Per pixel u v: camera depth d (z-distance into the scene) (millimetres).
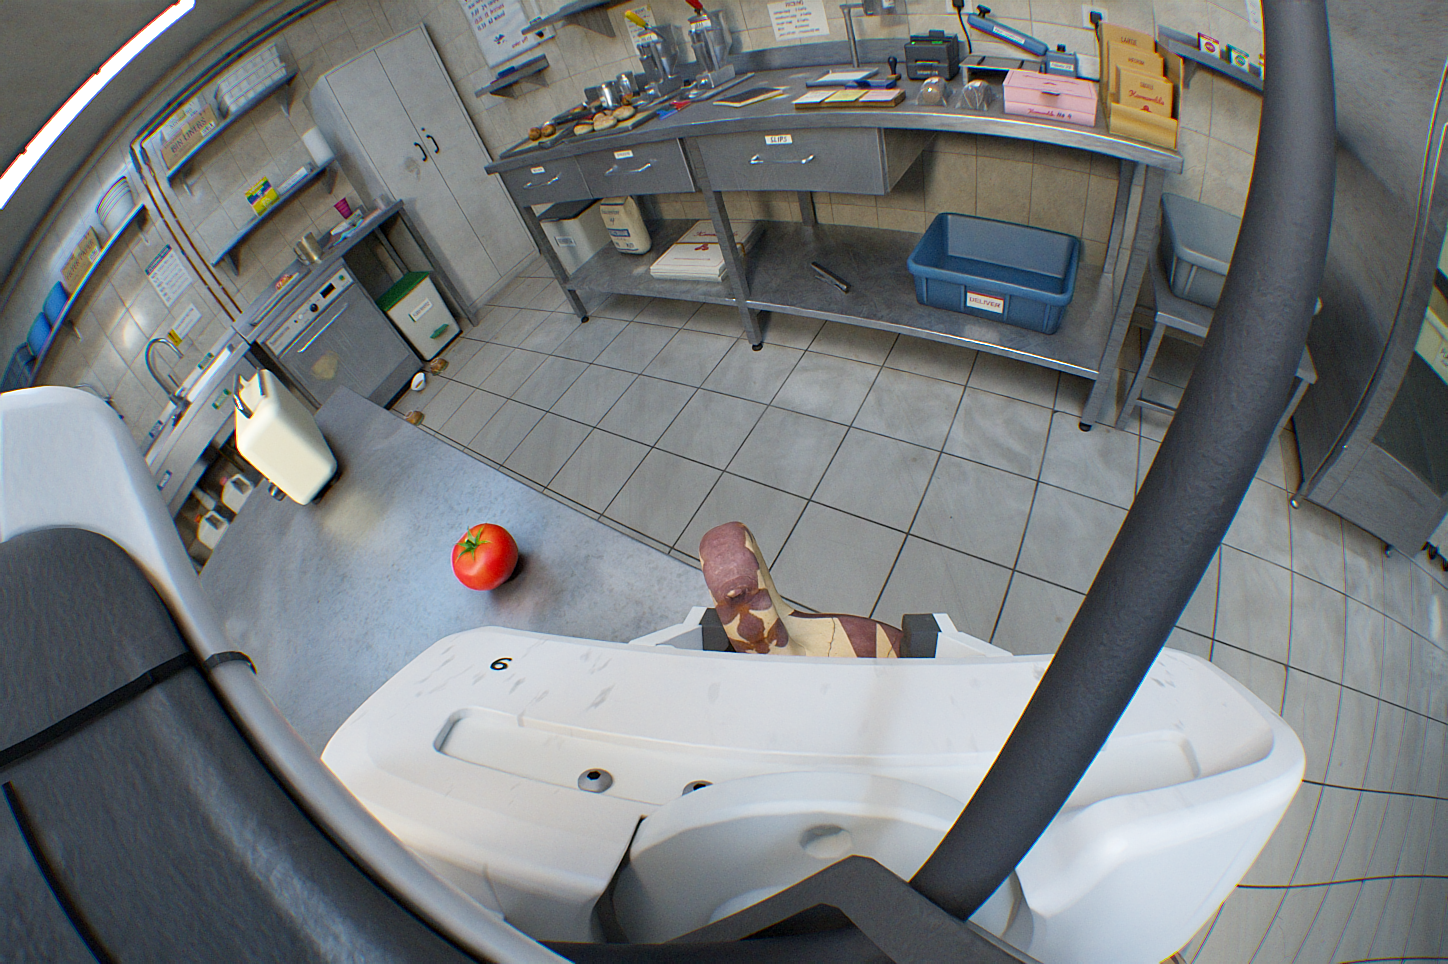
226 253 1606
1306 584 816
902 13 1129
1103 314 1283
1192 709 71
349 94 1680
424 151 2204
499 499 472
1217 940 404
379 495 538
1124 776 63
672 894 58
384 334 2282
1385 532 587
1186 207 984
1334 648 667
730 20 1404
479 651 113
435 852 55
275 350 1795
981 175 1471
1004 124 798
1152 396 1335
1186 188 1030
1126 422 1264
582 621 368
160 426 1630
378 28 1819
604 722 89
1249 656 812
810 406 1677
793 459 1563
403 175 2167
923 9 1084
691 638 149
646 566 384
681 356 2017
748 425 1695
